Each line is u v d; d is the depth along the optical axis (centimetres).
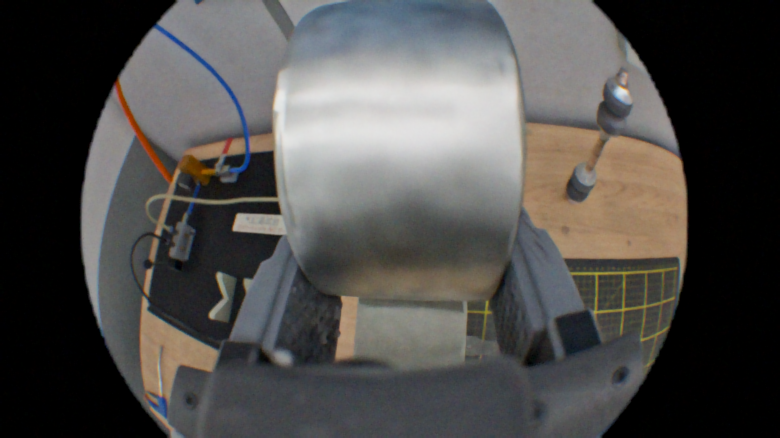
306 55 5.8
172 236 53.4
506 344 7.5
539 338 5.4
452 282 7.3
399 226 6.3
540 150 40.6
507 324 7.6
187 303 46.2
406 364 12.8
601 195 35.6
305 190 6.2
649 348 24.2
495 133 5.3
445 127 5.5
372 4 6.4
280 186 6.2
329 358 9.0
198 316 44.5
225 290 42.3
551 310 5.4
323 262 7.3
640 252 30.8
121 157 54.0
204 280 46.7
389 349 13.1
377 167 5.8
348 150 5.8
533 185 39.1
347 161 5.9
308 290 8.6
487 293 7.8
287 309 7.1
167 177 60.7
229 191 52.3
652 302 27.0
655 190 32.4
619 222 33.4
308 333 8.0
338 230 6.6
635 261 30.5
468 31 5.4
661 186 32.0
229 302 43.0
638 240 31.5
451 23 5.6
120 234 56.2
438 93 5.4
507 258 6.4
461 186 5.7
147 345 47.2
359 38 5.7
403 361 12.8
